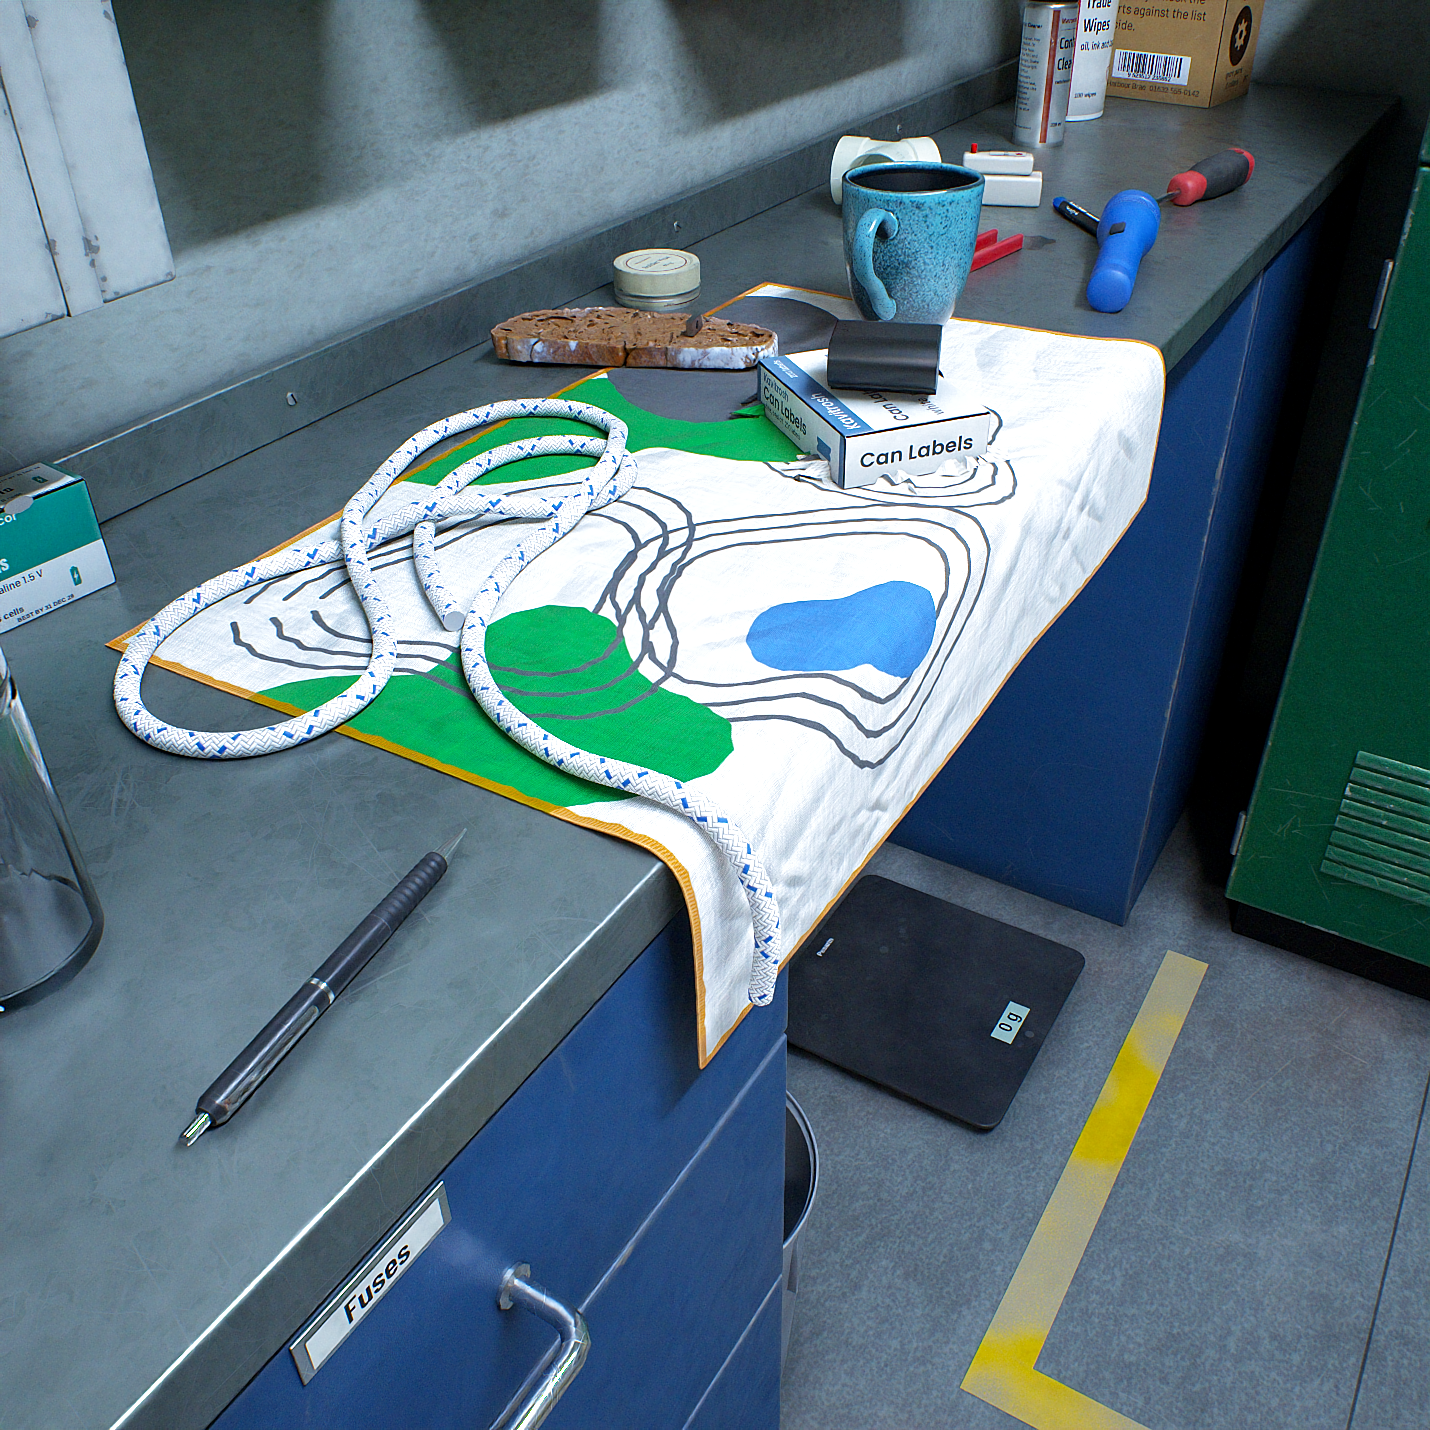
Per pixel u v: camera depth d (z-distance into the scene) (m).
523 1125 0.432
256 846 0.465
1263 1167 1.378
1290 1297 1.259
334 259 0.765
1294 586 1.900
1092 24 1.365
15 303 0.477
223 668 0.558
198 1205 0.347
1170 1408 1.175
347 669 0.556
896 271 0.831
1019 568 0.688
